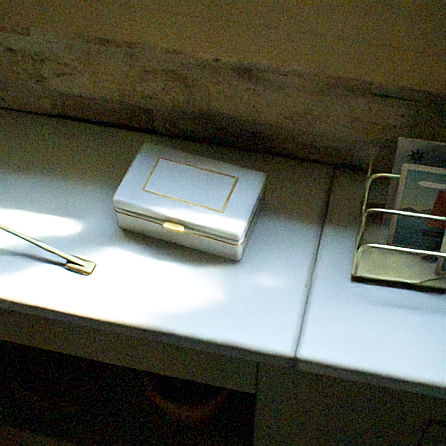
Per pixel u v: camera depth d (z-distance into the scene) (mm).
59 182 967
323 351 844
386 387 921
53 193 958
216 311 871
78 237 923
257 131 977
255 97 932
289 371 941
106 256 909
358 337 853
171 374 1014
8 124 1018
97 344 996
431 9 781
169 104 970
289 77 901
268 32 847
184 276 895
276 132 971
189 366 987
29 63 968
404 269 888
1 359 1356
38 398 1247
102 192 959
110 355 1011
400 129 920
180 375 1010
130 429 1288
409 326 860
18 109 1035
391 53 832
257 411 1039
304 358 842
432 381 825
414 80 852
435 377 827
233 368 967
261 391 994
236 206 885
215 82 928
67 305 874
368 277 884
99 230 929
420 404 935
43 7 886
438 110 890
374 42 827
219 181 902
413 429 986
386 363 836
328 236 924
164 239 917
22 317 986
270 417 1044
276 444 1105
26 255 910
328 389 954
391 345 848
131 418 1299
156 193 894
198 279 893
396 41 820
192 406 1184
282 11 823
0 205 948
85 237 923
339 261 906
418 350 844
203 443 1276
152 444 1275
